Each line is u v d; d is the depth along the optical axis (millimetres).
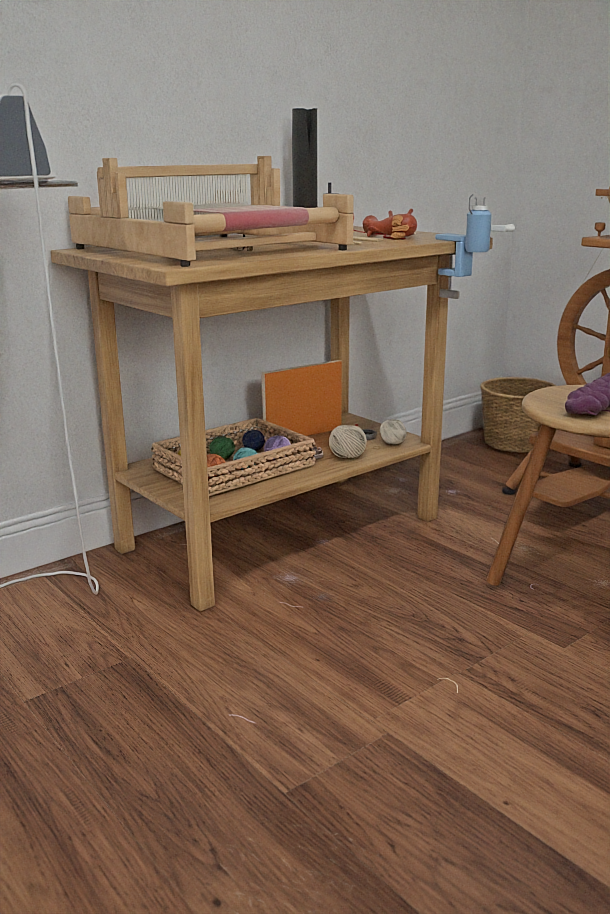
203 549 1742
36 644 1668
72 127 1775
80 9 1717
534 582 1890
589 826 1195
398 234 1912
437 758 1340
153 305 1645
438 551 2044
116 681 1547
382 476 2526
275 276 1678
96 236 1716
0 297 1776
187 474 1684
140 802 1253
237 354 2218
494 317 2875
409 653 1626
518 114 2677
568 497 2093
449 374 2801
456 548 2059
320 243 1853
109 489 2011
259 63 2023
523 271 2823
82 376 1948
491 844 1167
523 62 2626
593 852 1149
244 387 2262
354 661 1603
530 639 1667
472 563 1982
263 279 1661
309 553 2042
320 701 1486
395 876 1117
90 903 1079
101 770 1320
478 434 2895
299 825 1207
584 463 2614
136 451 2098
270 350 2285
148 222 1539
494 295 2843
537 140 2662
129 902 1080
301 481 1906
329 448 2118
